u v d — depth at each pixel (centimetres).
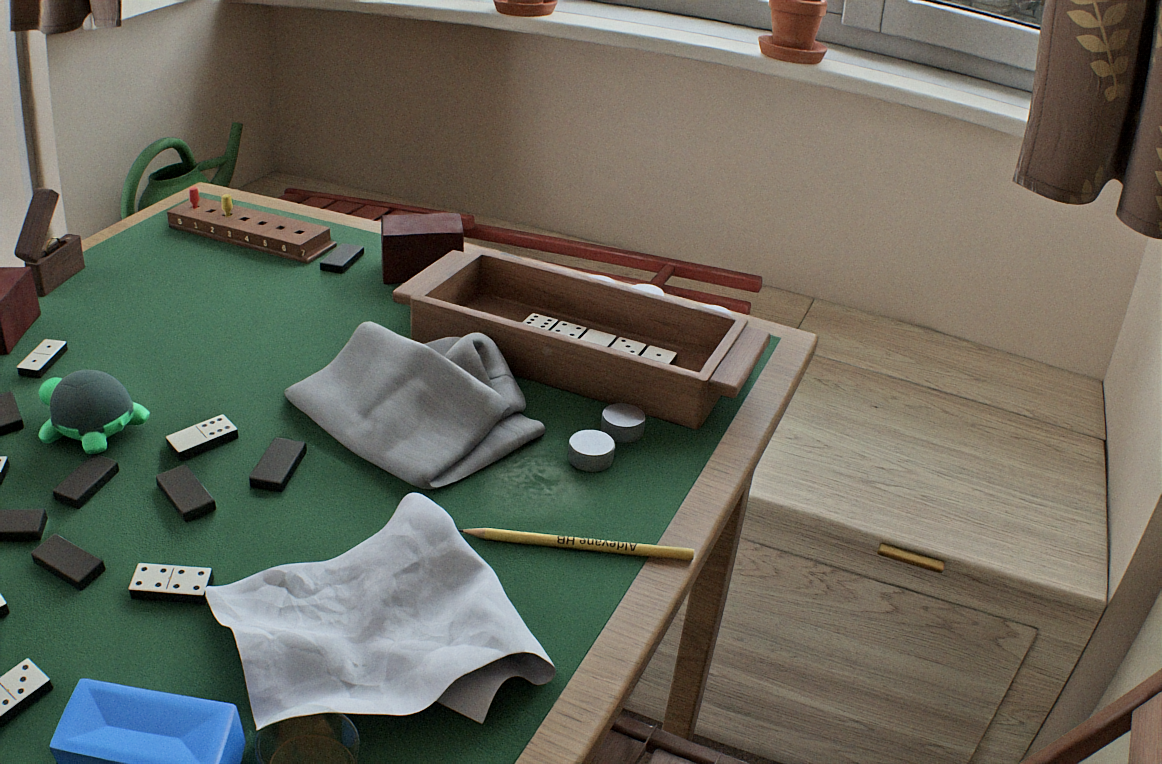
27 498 62.5
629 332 86.4
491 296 90.8
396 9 151.2
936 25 134.8
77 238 91.1
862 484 116.3
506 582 60.2
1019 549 106.8
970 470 119.9
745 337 79.6
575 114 162.2
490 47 162.6
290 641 52.0
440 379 71.1
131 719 44.9
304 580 58.1
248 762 46.8
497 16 144.8
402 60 170.9
